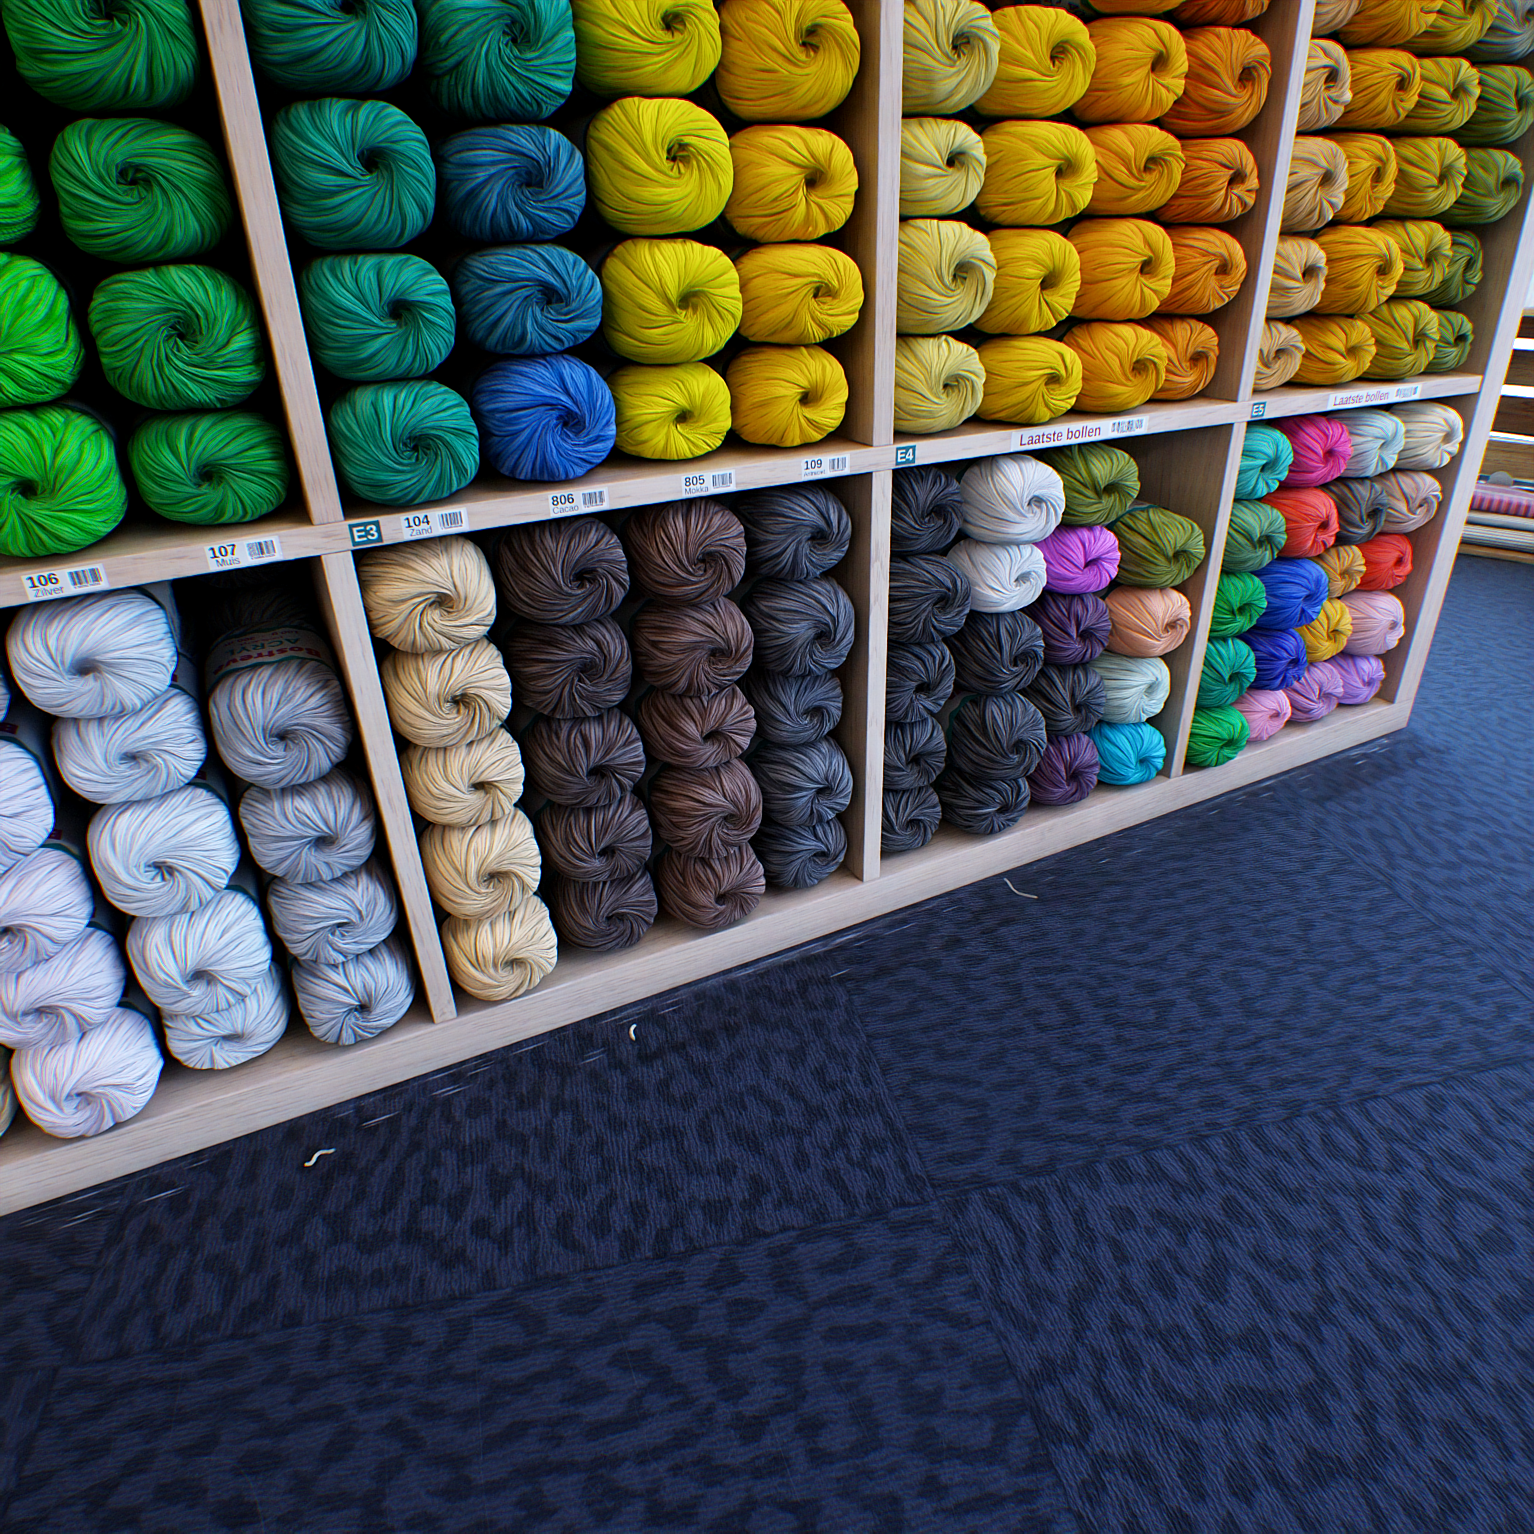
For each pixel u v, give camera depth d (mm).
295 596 751
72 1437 491
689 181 546
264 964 626
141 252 464
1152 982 780
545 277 535
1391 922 836
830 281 604
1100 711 895
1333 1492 458
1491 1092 670
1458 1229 579
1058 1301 551
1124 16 668
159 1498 467
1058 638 847
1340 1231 582
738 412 655
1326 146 743
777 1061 718
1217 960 801
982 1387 511
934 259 624
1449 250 853
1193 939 825
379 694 588
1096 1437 486
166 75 427
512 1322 548
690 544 636
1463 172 826
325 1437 494
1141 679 909
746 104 570
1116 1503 460
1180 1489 463
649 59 523
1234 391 809
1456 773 1053
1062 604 849
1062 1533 449
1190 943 820
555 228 539
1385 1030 726
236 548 519
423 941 671
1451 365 932
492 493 584
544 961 711
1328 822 975
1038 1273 567
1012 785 873
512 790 661
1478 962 787
